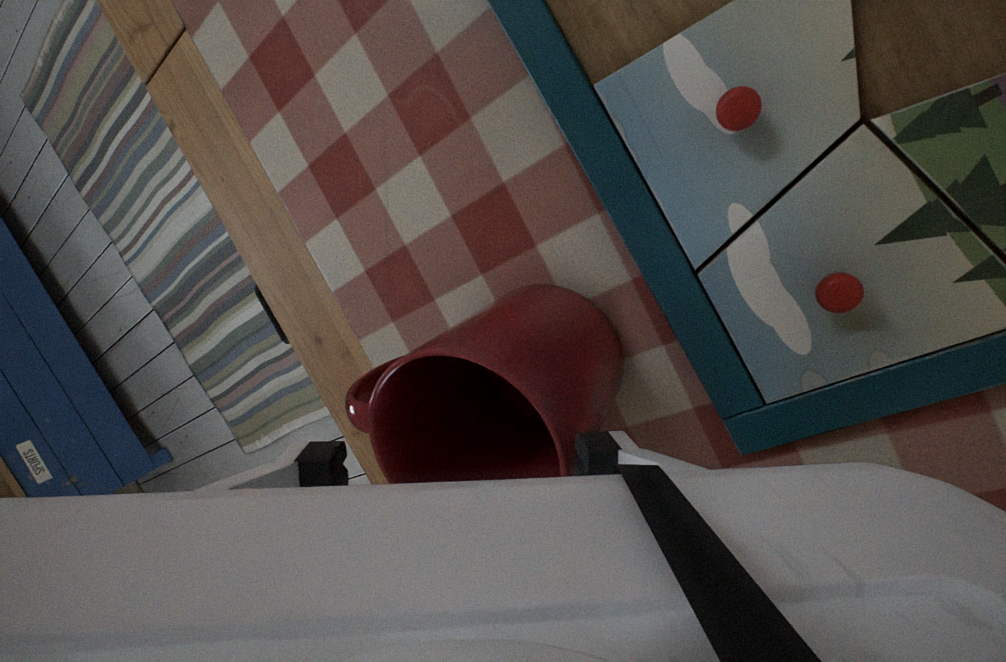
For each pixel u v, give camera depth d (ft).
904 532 0.255
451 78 0.756
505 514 0.274
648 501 0.265
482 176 0.787
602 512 0.276
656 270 0.691
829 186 0.578
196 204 4.639
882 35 0.531
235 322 4.949
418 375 0.682
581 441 0.471
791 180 0.592
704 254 0.659
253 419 5.324
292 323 2.500
